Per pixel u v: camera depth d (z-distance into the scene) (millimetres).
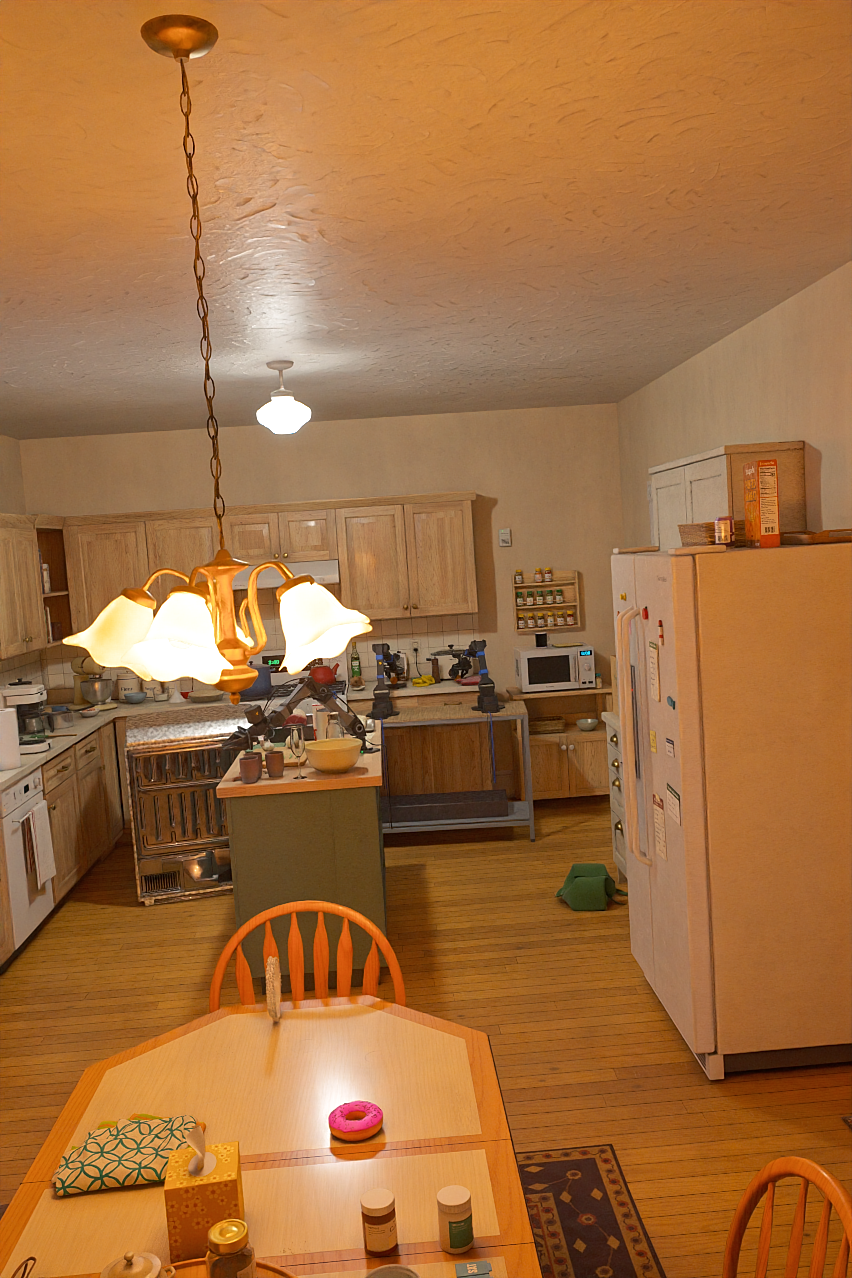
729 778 3512
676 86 2239
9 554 6092
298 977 2822
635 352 5527
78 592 7228
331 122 2306
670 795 3649
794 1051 3623
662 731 3707
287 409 5042
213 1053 2426
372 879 4540
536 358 5508
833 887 3560
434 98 2218
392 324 4432
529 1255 1672
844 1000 3595
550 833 6792
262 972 4551
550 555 7692
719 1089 3570
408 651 7694
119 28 1842
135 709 7021
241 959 2819
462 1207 1682
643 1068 3743
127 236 3009
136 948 5246
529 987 4482
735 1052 3593
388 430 7562
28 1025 4438
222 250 3207
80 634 1918
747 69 2178
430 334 4696
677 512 5145
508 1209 1790
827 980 3587
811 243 3583
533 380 6267
